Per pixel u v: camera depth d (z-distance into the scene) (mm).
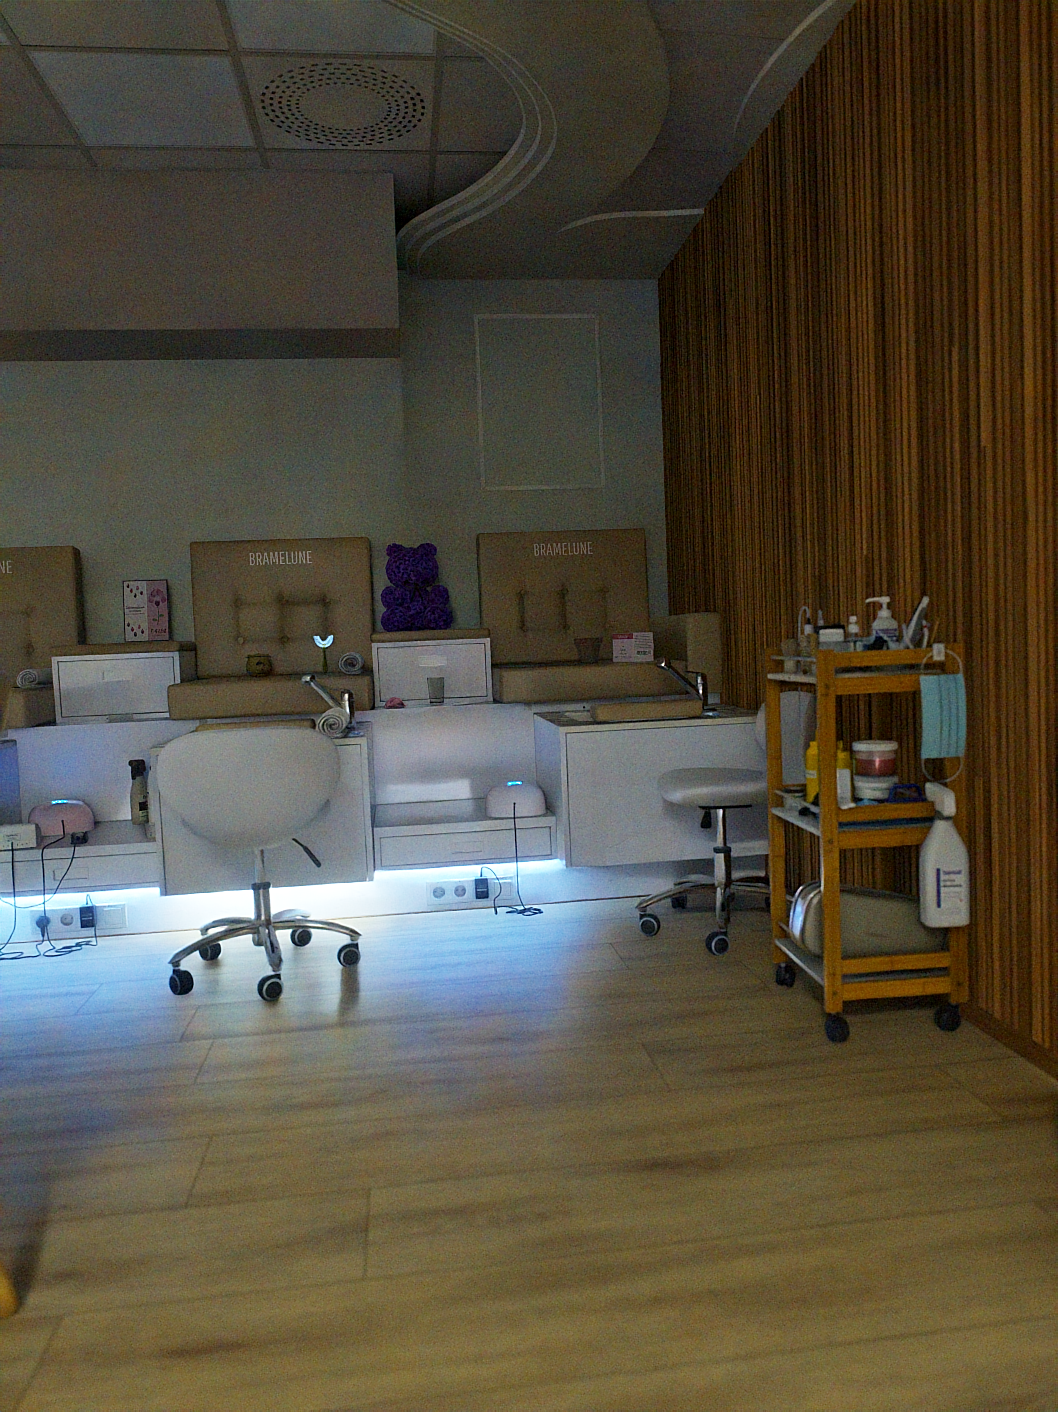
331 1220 1622
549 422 4599
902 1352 1274
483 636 4089
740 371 3615
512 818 3454
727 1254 1489
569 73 2905
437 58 3103
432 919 3365
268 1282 1470
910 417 2447
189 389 4341
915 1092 1977
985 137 2088
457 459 4565
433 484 4558
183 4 2802
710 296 3892
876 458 2631
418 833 3405
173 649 3944
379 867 3395
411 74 3190
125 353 4203
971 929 2302
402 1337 1341
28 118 3356
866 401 2676
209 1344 1343
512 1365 1280
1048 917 2023
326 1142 1878
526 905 3489
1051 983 2032
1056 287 1901
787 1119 1891
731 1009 2452
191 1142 1901
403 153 3696
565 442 4613
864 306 2660
